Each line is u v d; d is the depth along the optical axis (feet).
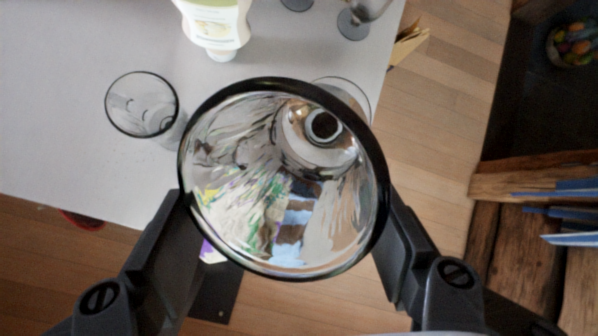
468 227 5.070
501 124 5.366
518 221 4.187
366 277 4.645
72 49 1.364
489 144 5.280
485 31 5.490
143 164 1.381
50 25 1.355
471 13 5.463
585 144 5.721
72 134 1.334
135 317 0.228
